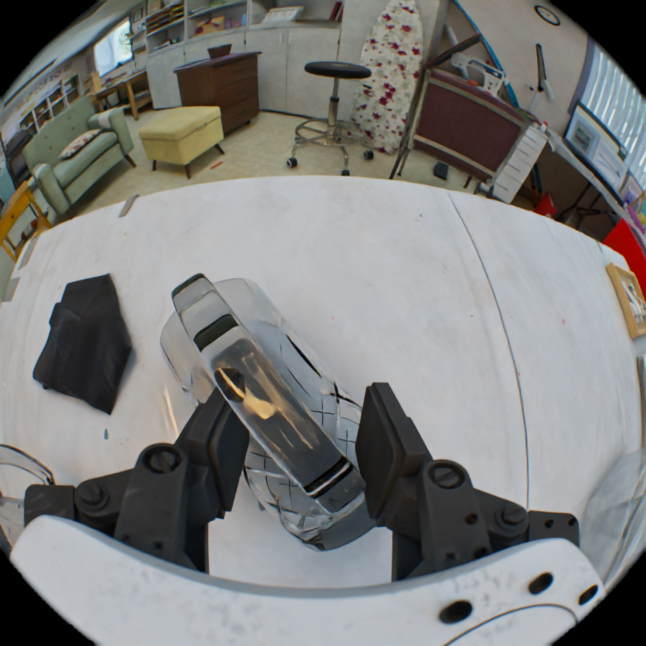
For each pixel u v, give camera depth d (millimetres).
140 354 194
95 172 1129
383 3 602
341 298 229
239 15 1030
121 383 181
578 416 190
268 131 1659
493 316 234
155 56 1277
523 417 193
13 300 197
